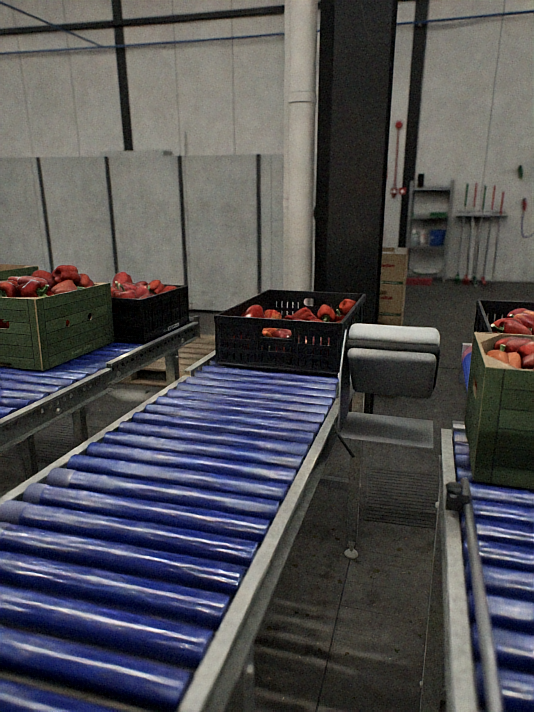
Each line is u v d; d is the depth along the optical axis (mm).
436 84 8067
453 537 863
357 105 2816
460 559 809
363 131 2843
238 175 5893
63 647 634
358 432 1238
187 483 1033
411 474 2836
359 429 1253
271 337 1669
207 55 8834
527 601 716
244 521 886
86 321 1873
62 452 3081
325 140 3223
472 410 1133
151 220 6318
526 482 995
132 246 6478
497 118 7978
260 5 8418
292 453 1165
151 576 786
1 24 9641
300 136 2979
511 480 1002
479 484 1011
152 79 9184
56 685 619
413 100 8203
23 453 2535
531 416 964
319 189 3310
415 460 2987
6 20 9596
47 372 1683
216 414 1347
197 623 703
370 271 3034
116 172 6269
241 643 739
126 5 8966
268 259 6065
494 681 557
